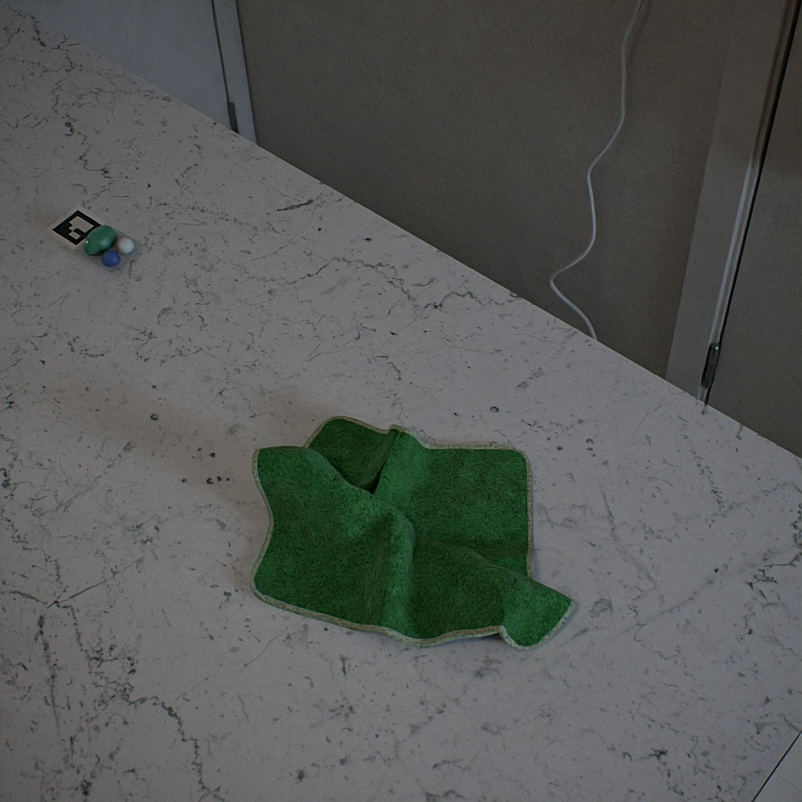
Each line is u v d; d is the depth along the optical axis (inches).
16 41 58.68
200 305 49.48
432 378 47.26
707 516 43.69
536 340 48.17
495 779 38.63
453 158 85.63
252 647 41.26
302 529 42.91
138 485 44.86
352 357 47.89
